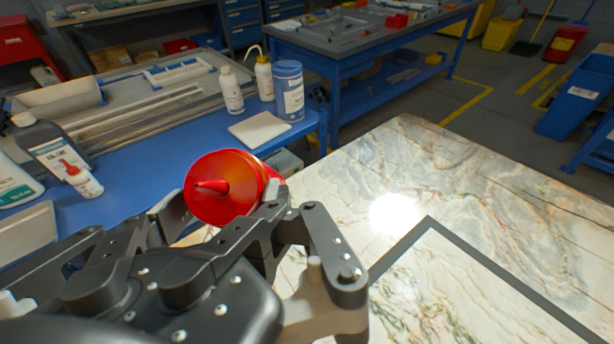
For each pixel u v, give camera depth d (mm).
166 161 807
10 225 643
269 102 1053
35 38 2424
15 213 680
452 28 3988
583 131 2219
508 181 708
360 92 2477
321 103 2358
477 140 2199
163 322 65
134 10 2675
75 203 695
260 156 837
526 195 669
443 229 607
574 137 2166
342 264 78
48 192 731
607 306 474
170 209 142
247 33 3607
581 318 462
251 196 149
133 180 751
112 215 659
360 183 729
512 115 2448
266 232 105
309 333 71
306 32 1868
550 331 450
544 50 3565
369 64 1989
